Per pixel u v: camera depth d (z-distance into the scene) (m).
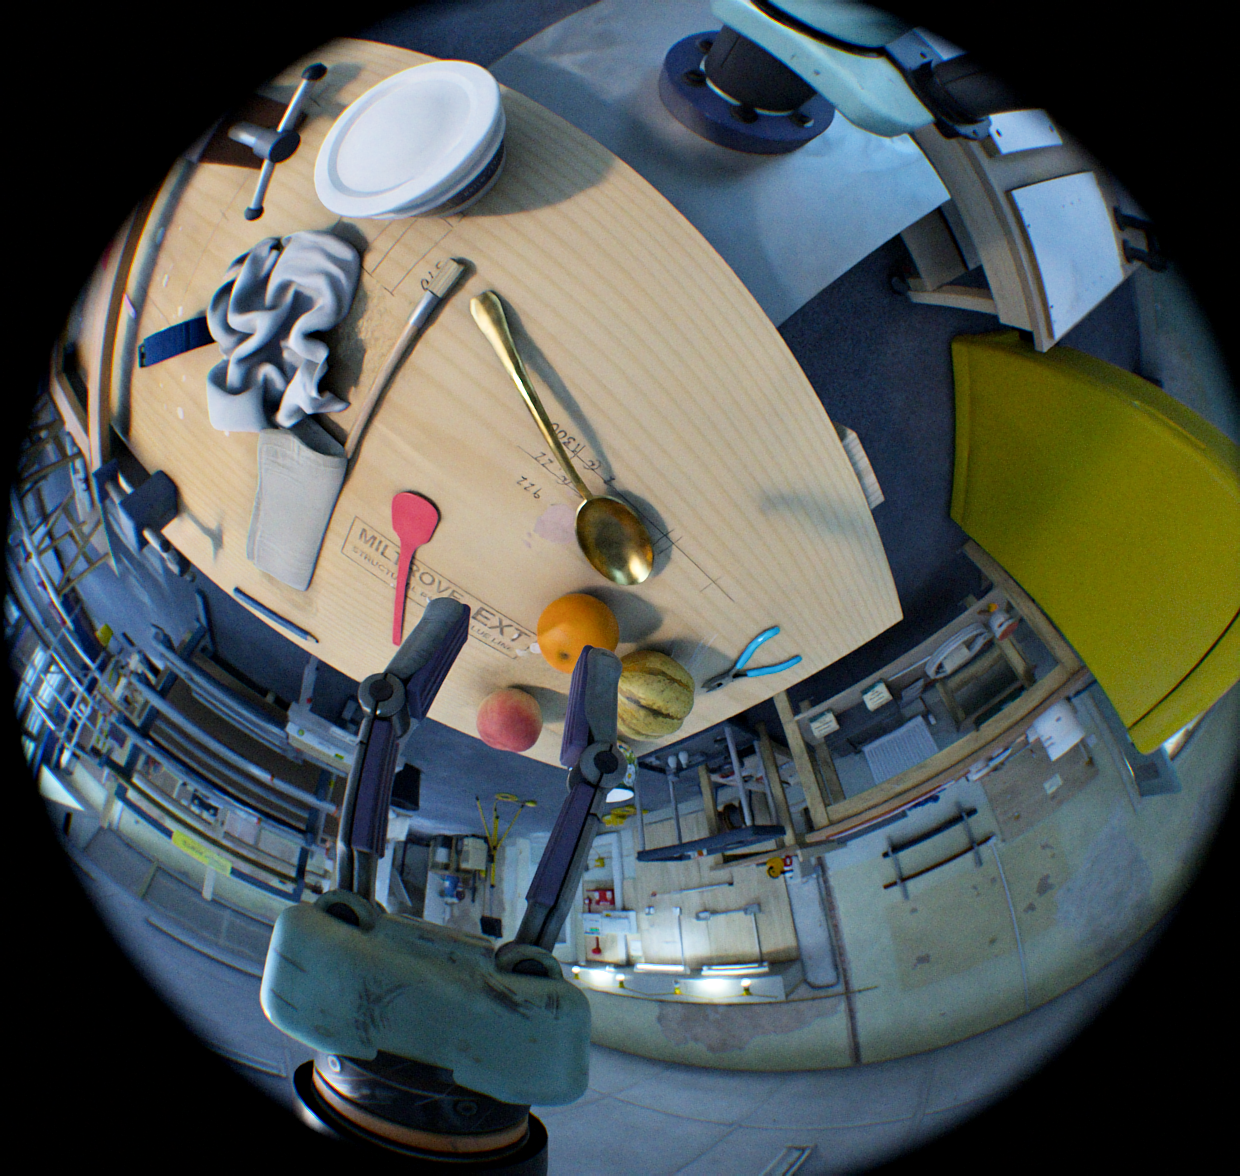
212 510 0.192
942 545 1.281
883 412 0.887
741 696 0.463
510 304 0.159
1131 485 0.240
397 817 4.013
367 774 0.052
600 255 0.144
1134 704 0.271
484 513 0.253
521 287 0.152
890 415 0.892
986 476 0.833
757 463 0.244
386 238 0.108
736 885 2.481
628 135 0.142
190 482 0.163
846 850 2.096
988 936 0.785
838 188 0.168
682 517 0.271
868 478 0.273
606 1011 2.049
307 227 0.077
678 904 2.669
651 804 3.399
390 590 0.293
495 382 0.191
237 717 1.046
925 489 1.081
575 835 0.062
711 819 1.970
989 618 1.203
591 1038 1.794
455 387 0.188
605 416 0.215
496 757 2.309
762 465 0.245
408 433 0.203
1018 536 0.764
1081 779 0.914
